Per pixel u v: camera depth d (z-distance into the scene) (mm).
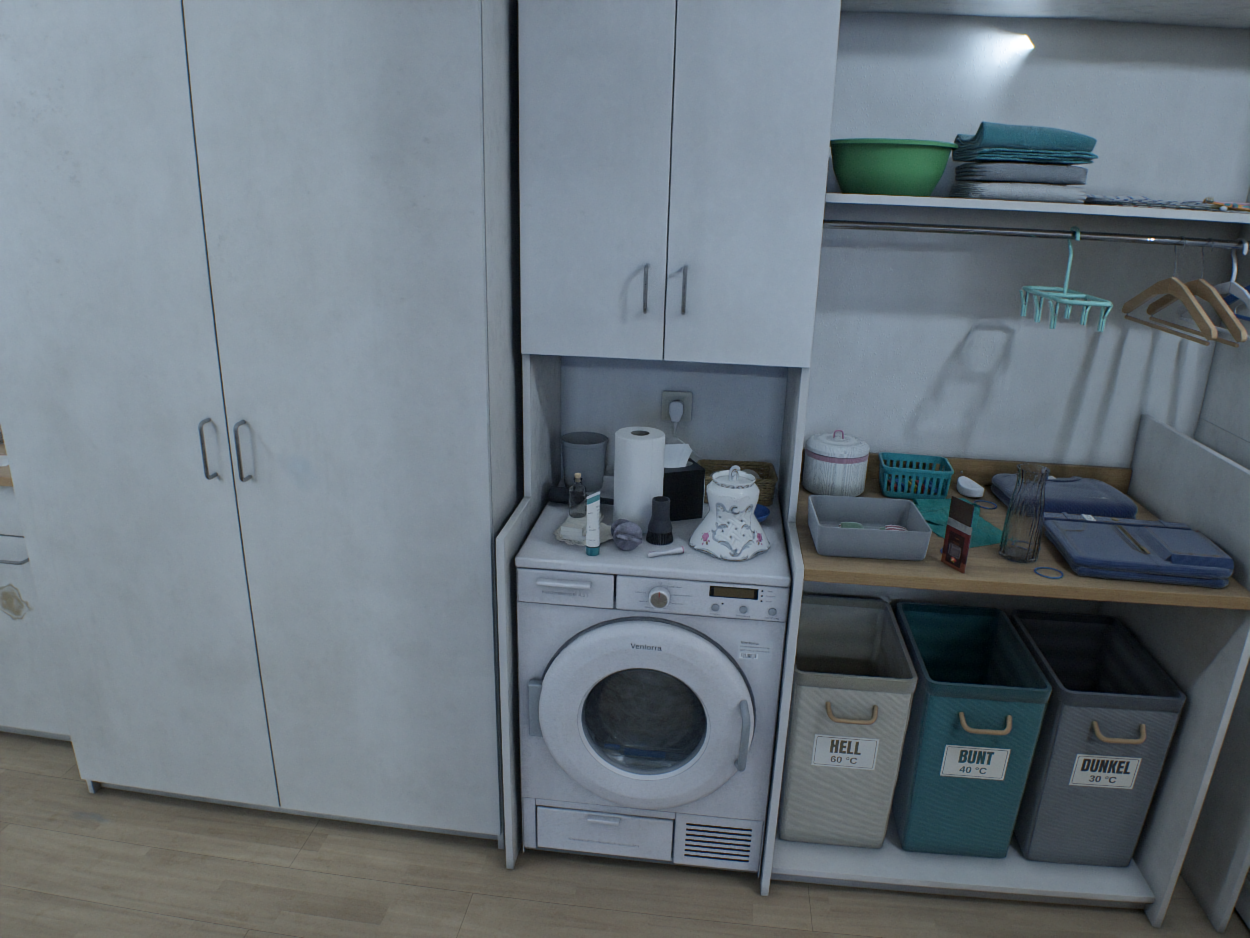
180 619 2001
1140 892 1918
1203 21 1812
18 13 1597
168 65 1597
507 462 1932
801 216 1734
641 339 1854
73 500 1934
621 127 1722
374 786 2086
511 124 1776
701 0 1629
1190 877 2011
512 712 1955
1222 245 1728
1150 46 1891
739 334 1825
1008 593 1684
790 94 1664
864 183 1810
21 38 1612
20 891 1909
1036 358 2145
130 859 2030
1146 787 1908
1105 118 1952
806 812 2042
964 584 1689
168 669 2053
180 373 1798
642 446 1890
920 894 2004
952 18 1927
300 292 1709
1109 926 1905
